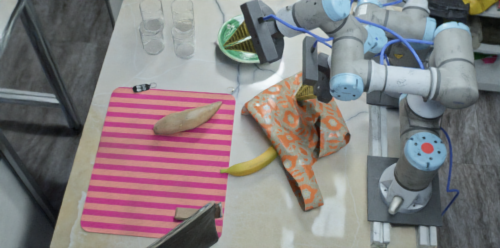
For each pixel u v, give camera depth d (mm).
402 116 1303
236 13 1759
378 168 1417
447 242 2292
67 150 1913
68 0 1778
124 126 1527
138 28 1722
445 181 2444
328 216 1396
